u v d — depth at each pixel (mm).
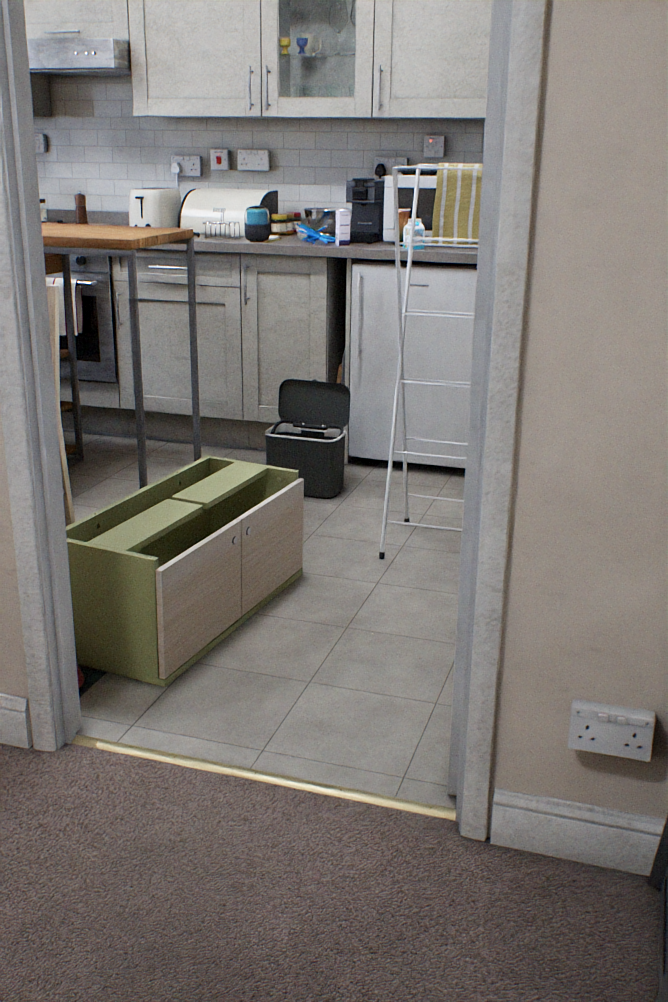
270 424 4531
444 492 4073
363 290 4128
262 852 2007
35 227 2026
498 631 1895
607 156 1602
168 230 3857
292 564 3213
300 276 4219
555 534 1819
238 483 3054
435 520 3772
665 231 1610
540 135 1622
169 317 4455
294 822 2096
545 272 1684
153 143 4824
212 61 4314
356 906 1868
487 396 1778
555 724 1935
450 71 4043
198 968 1725
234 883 1922
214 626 2800
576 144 1610
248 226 4208
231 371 4437
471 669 1942
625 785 1931
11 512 2148
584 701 1896
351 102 4186
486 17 3943
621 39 1545
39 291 2043
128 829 2069
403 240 4056
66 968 1721
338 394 4025
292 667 2711
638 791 1926
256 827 2079
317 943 1781
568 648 1879
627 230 1626
